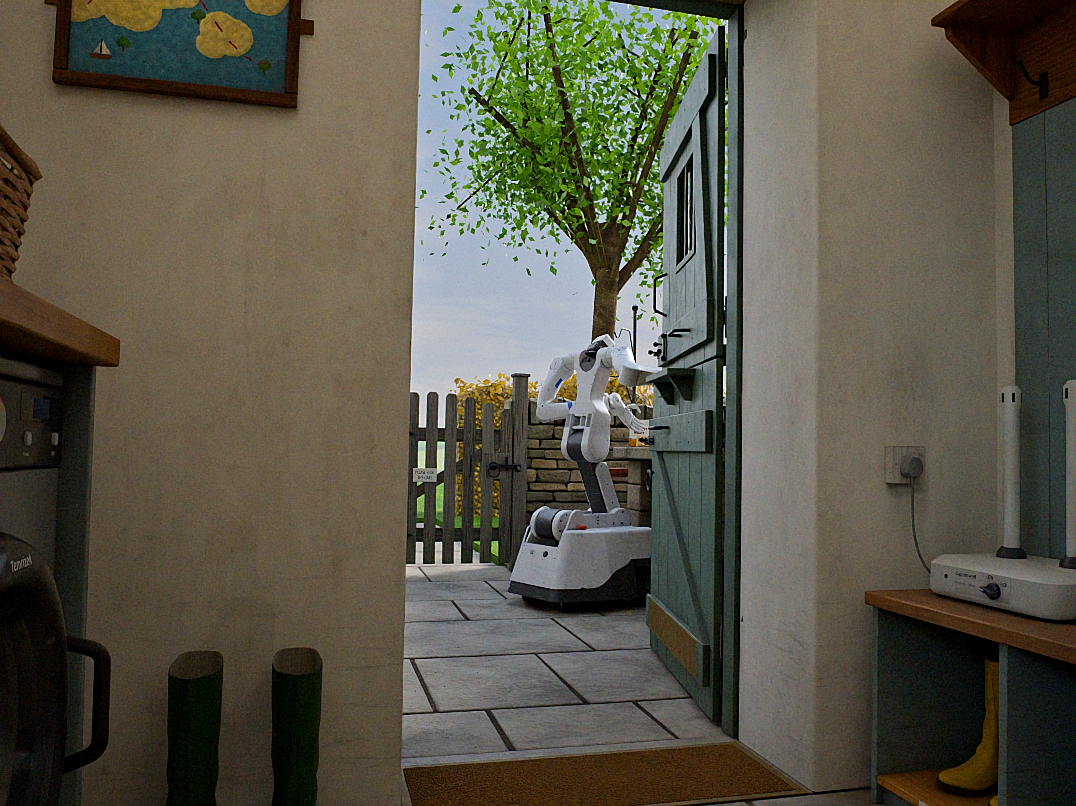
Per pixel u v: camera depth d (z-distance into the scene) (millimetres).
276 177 1675
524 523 5276
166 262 1618
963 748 1913
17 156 975
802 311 2027
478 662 3042
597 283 12744
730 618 2301
